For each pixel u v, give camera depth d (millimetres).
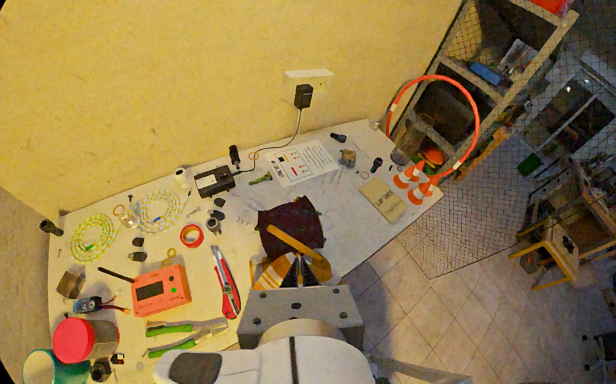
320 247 392
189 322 319
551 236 1252
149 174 479
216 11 301
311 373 73
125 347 252
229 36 355
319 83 573
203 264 395
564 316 1258
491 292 1321
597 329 1187
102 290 294
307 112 682
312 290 174
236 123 547
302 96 516
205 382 69
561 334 1135
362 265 1287
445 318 1146
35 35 138
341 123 849
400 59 716
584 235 1379
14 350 126
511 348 1043
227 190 495
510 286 1385
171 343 286
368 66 659
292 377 70
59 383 136
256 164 594
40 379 130
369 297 1164
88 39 200
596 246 1120
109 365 221
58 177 299
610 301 1392
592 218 1417
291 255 279
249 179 557
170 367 74
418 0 512
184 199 473
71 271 287
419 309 1163
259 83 490
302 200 416
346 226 535
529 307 1279
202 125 483
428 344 1027
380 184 644
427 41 706
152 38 270
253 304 151
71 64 204
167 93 365
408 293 1221
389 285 1234
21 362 126
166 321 307
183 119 436
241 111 526
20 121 186
